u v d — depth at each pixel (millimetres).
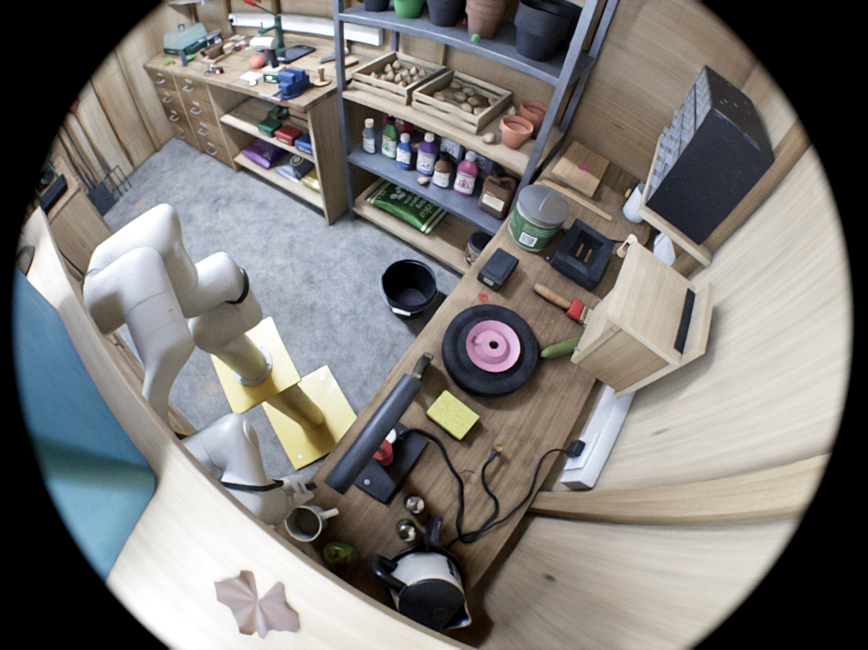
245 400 924
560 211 995
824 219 278
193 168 2336
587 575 445
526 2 795
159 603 168
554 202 1008
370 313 1960
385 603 673
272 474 1567
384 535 748
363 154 1746
